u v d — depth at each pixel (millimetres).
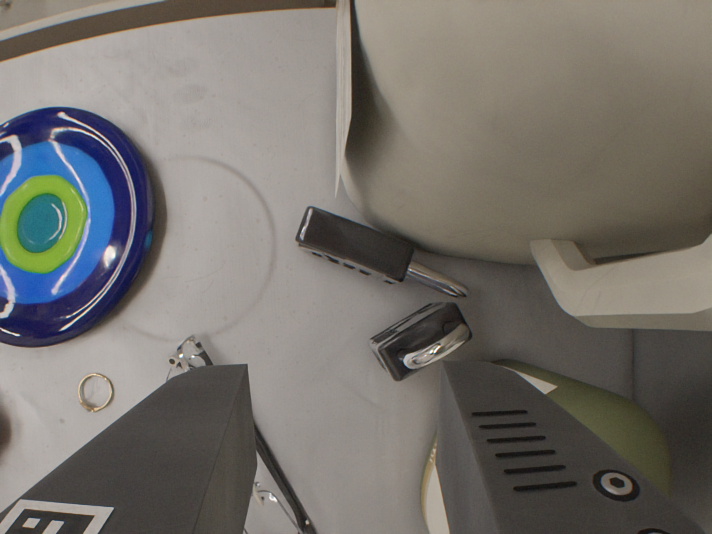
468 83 88
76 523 85
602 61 63
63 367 314
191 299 299
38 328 298
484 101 89
